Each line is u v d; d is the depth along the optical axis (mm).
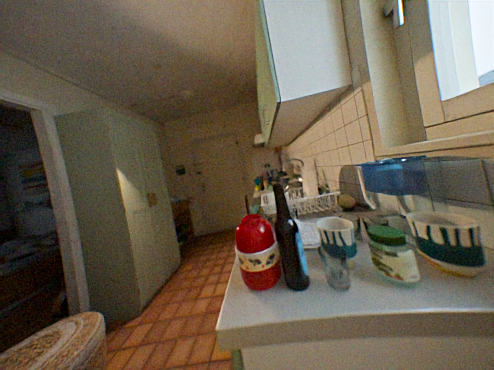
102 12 1203
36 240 2765
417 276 275
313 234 486
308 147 1263
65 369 853
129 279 1462
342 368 252
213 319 1246
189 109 2858
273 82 649
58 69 1615
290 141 1838
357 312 251
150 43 1480
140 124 1872
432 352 242
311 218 674
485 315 236
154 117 2917
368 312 249
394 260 278
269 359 261
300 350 257
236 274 392
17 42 1343
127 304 1466
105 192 1470
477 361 239
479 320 236
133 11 1221
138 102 2357
